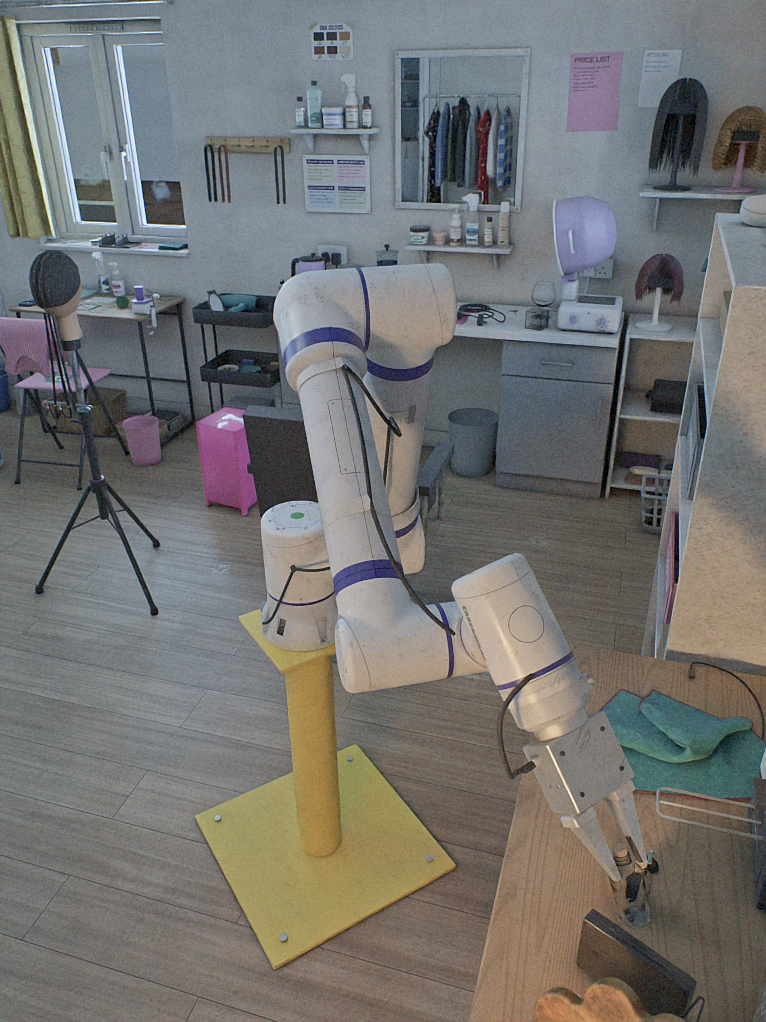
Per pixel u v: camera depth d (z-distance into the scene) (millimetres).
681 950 1168
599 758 965
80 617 3166
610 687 1659
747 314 1435
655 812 1382
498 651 966
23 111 4288
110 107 4370
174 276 4527
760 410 1503
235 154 4113
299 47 3795
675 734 1486
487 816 2305
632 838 975
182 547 3616
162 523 3808
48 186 4683
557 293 3960
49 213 4500
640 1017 846
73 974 1920
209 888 2115
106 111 4387
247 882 2115
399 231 4048
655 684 1665
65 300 2757
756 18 3246
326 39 3744
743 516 1605
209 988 1886
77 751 2546
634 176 3630
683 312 3830
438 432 4472
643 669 1706
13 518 3870
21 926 2029
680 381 3817
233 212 4256
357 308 1288
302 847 2197
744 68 3332
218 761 2501
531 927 1202
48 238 4738
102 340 4861
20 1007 1854
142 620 3143
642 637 3008
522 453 3916
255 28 3813
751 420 1516
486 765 2472
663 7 3319
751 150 3404
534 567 3434
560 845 1327
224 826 2272
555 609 3169
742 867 1286
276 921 2018
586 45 3457
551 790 969
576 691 959
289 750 2537
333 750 2040
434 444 4513
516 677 958
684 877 1272
